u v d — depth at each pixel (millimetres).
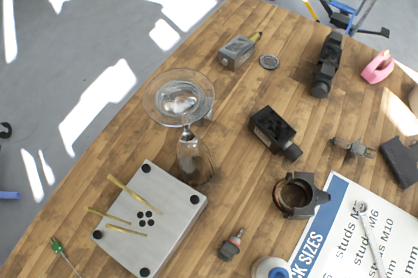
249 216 396
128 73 1667
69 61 1770
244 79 522
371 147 439
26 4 2316
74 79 1677
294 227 383
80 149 1417
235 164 438
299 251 363
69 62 1765
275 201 375
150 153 453
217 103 496
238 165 437
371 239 355
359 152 403
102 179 433
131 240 342
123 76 1657
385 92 498
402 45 1756
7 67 1819
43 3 2264
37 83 1691
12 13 2266
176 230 348
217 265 362
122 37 1850
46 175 1346
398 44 1760
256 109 487
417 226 360
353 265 344
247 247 373
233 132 466
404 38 1801
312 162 432
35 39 1958
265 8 637
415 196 388
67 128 1489
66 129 1486
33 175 1347
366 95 495
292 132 417
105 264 365
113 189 424
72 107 1562
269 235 380
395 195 393
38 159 1396
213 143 457
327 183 411
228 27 601
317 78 465
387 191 398
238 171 432
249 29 596
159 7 2011
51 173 1351
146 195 373
